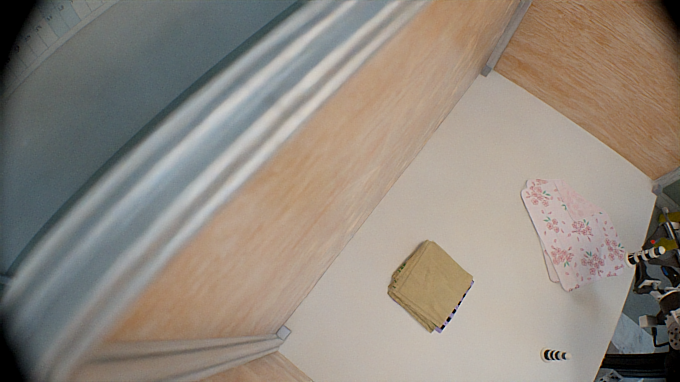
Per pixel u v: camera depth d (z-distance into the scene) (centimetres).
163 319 23.6
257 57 15.4
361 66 18.9
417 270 88.7
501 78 120.6
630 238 99.0
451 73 65.9
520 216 99.7
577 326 87.9
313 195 37.0
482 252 94.8
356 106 31.1
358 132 36.8
